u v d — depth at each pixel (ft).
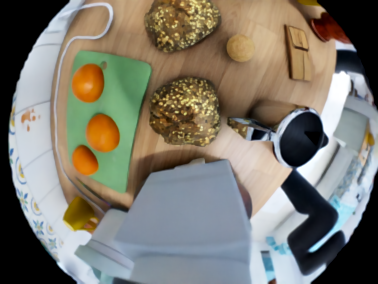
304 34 0.443
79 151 0.728
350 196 2.274
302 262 0.524
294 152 0.508
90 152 0.775
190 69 0.610
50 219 0.768
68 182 1.000
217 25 0.479
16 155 0.311
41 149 0.702
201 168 0.293
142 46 0.575
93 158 0.782
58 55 0.565
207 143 0.665
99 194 0.983
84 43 0.554
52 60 0.523
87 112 0.693
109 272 0.430
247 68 0.587
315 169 3.812
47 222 0.681
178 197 0.220
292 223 4.152
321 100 0.590
